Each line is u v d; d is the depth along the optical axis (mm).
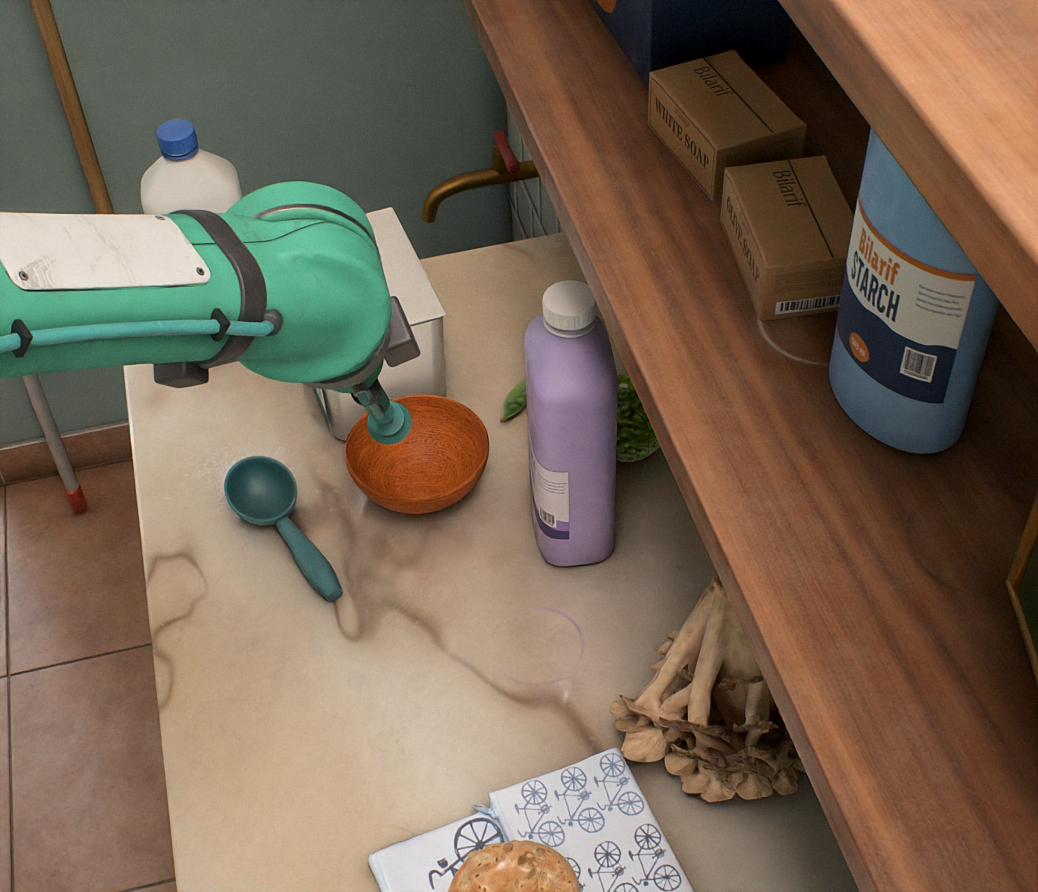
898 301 639
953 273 611
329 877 992
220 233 683
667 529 1188
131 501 2434
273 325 688
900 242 620
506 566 1169
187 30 1961
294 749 1062
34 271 587
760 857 989
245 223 705
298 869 997
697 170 844
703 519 686
